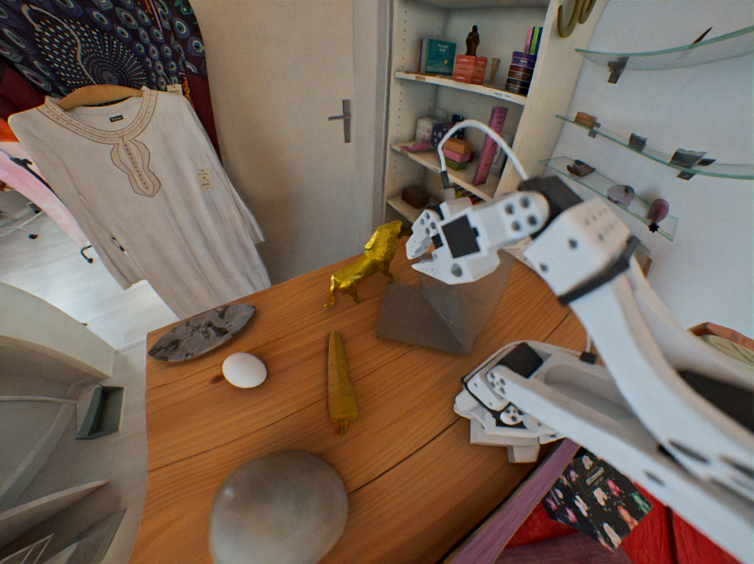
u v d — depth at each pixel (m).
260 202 1.267
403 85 0.858
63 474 0.778
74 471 0.784
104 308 1.466
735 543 0.065
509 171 0.581
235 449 0.216
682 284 0.426
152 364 0.274
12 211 2.373
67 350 0.888
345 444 0.231
